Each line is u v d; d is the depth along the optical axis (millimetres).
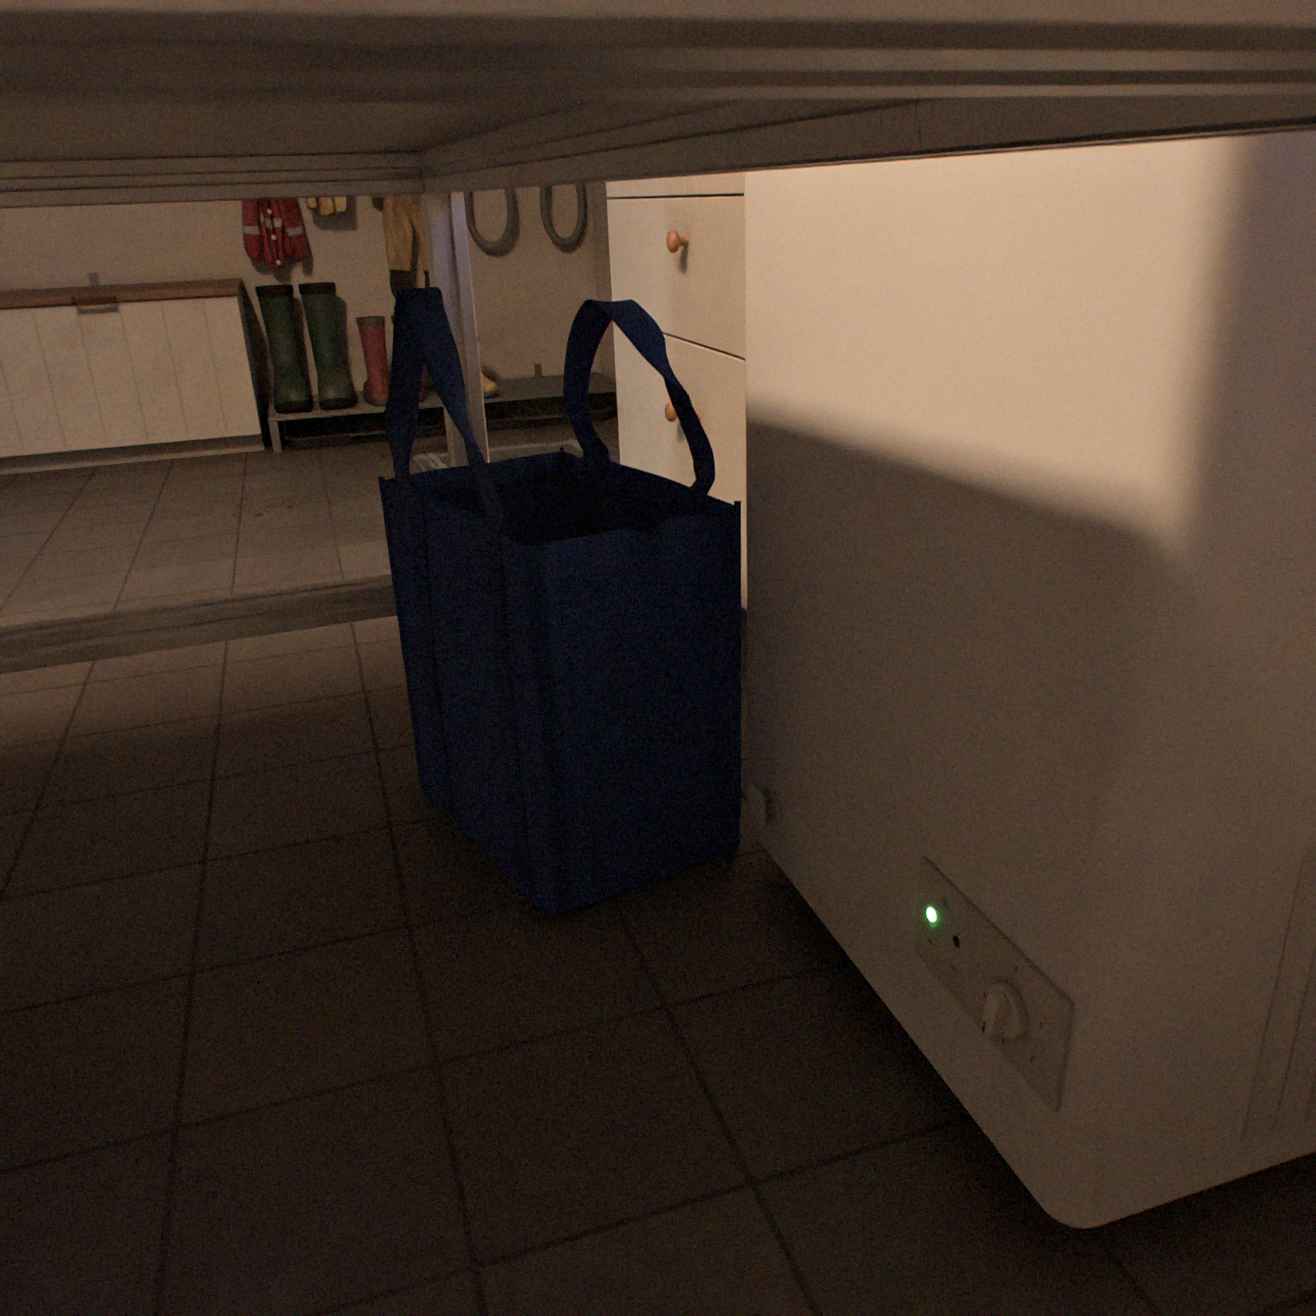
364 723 1524
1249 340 497
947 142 336
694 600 1053
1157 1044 659
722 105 491
